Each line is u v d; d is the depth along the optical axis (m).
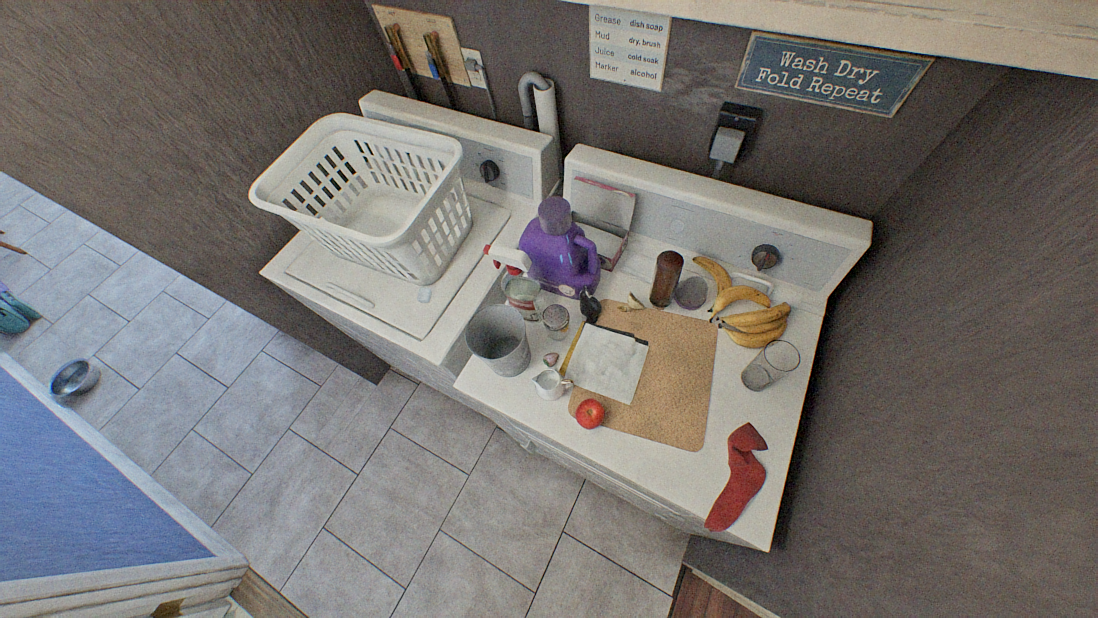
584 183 1.001
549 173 1.143
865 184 0.943
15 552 1.093
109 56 0.783
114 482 1.656
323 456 1.793
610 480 0.995
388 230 1.185
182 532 1.582
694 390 0.869
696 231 0.979
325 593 1.534
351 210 1.206
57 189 0.786
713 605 1.402
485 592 1.486
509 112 1.293
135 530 1.443
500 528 1.584
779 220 0.866
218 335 2.172
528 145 1.059
